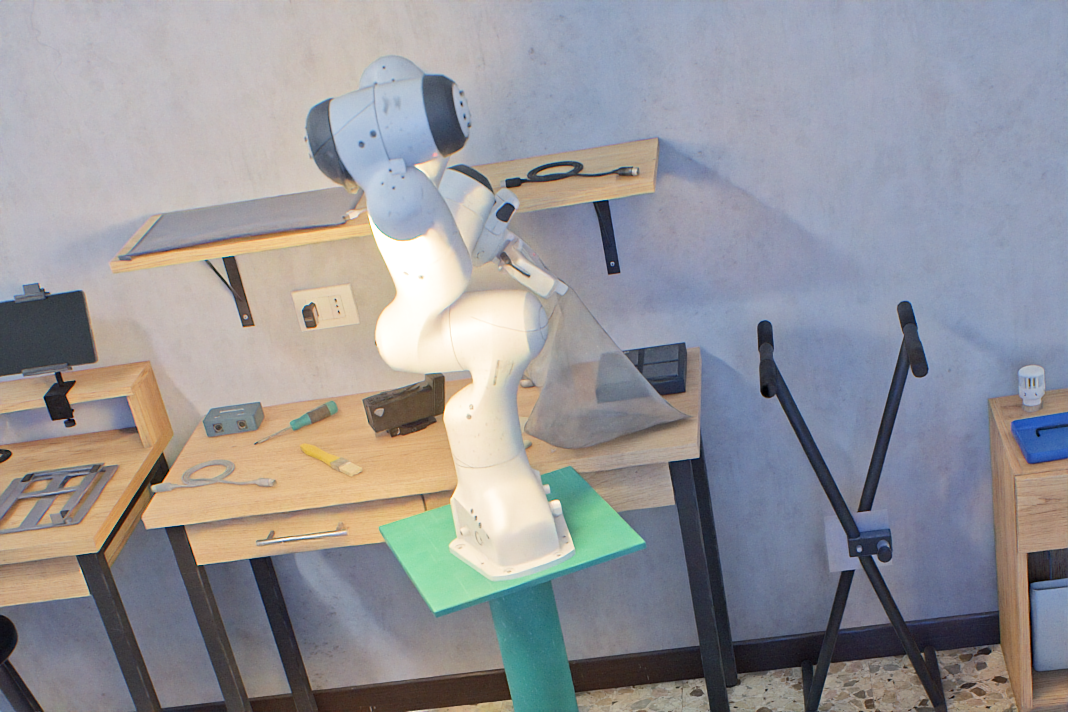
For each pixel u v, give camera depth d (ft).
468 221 8.557
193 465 10.454
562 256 10.487
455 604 8.208
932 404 10.921
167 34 9.862
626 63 9.848
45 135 10.209
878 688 11.605
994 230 10.293
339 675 12.235
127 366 10.886
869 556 10.618
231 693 10.712
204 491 10.089
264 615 11.985
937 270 10.441
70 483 10.530
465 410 8.220
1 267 10.670
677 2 9.656
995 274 10.440
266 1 9.741
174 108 10.091
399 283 7.693
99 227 10.504
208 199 10.381
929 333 10.663
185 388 11.067
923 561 11.543
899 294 10.533
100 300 10.762
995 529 11.269
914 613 11.767
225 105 10.070
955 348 10.710
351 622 11.988
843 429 11.040
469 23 9.763
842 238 10.357
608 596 11.790
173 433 11.191
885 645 11.871
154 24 9.835
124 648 10.299
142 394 10.744
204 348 10.911
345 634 12.044
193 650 12.169
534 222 10.378
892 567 11.577
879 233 10.331
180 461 10.542
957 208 10.229
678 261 10.475
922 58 9.768
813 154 10.089
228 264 10.587
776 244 10.393
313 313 10.569
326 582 11.819
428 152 7.339
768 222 10.321
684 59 9.823
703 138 10.064
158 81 10.010
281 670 12.232
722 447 11.143
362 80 7.562
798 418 10.122
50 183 10.366
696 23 9.713
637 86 9.916
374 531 10.046
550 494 9.068
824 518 10.564
